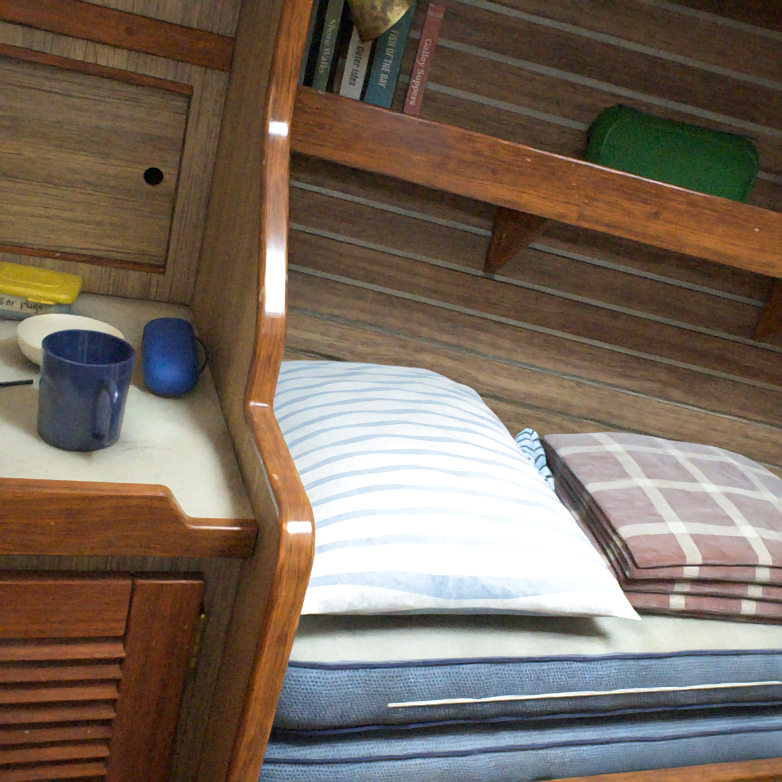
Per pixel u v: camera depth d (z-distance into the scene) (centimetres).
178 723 85.3
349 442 92.6
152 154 109.9
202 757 87.4
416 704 81.7
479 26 120.3
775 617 99.0
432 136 105.2
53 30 98.5
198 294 114.0
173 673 80.1
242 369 86.1
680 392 136.9
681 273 131.2
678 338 134.4
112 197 110.8
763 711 103.8
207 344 104.8
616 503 100.6
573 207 107.9
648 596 94.6
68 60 101.0
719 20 119.4
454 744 87.5
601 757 94.2
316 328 133.4
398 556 80.3
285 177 84.2
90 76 103.8
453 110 124.5
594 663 88.1
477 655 83.8
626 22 119.4
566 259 130.8
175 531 71.7
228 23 104.4
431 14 105.8
